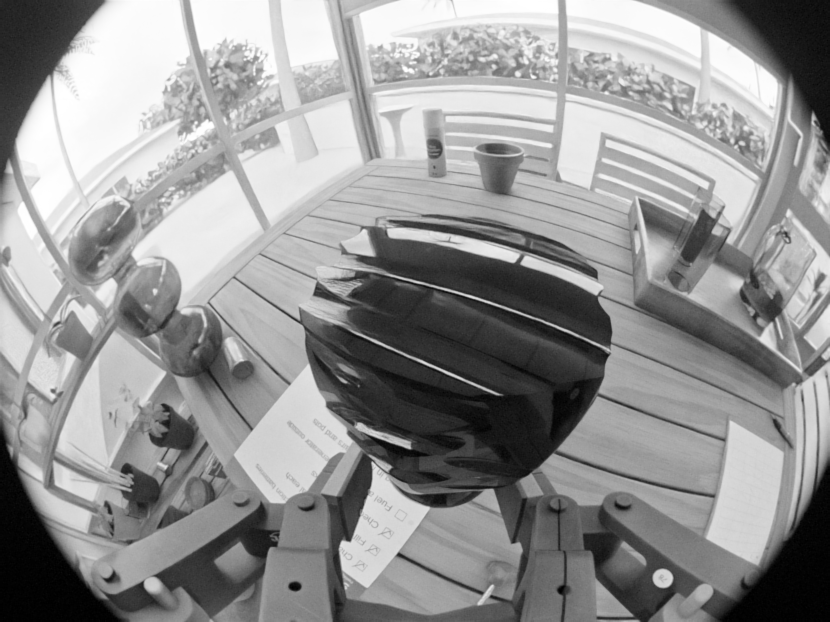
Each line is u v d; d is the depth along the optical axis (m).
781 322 0.422
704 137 0.408
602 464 0.186
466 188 0.565
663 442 0.177
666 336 0.258
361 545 0.168
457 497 0.089
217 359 0.325
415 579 0.143
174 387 0.754
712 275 0.298
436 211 0.505
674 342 0.249
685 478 0.139
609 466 0.182
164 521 0.389
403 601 0.127
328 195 0.641
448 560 0.154
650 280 0.259
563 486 0.182
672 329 0.262
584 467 0.189
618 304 0.306
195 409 0.268
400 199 0.560
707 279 0.295
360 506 0.073
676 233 0.382
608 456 0.189
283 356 0.318
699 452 0.149
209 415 0.263
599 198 0.502
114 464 0.410
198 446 0.510
